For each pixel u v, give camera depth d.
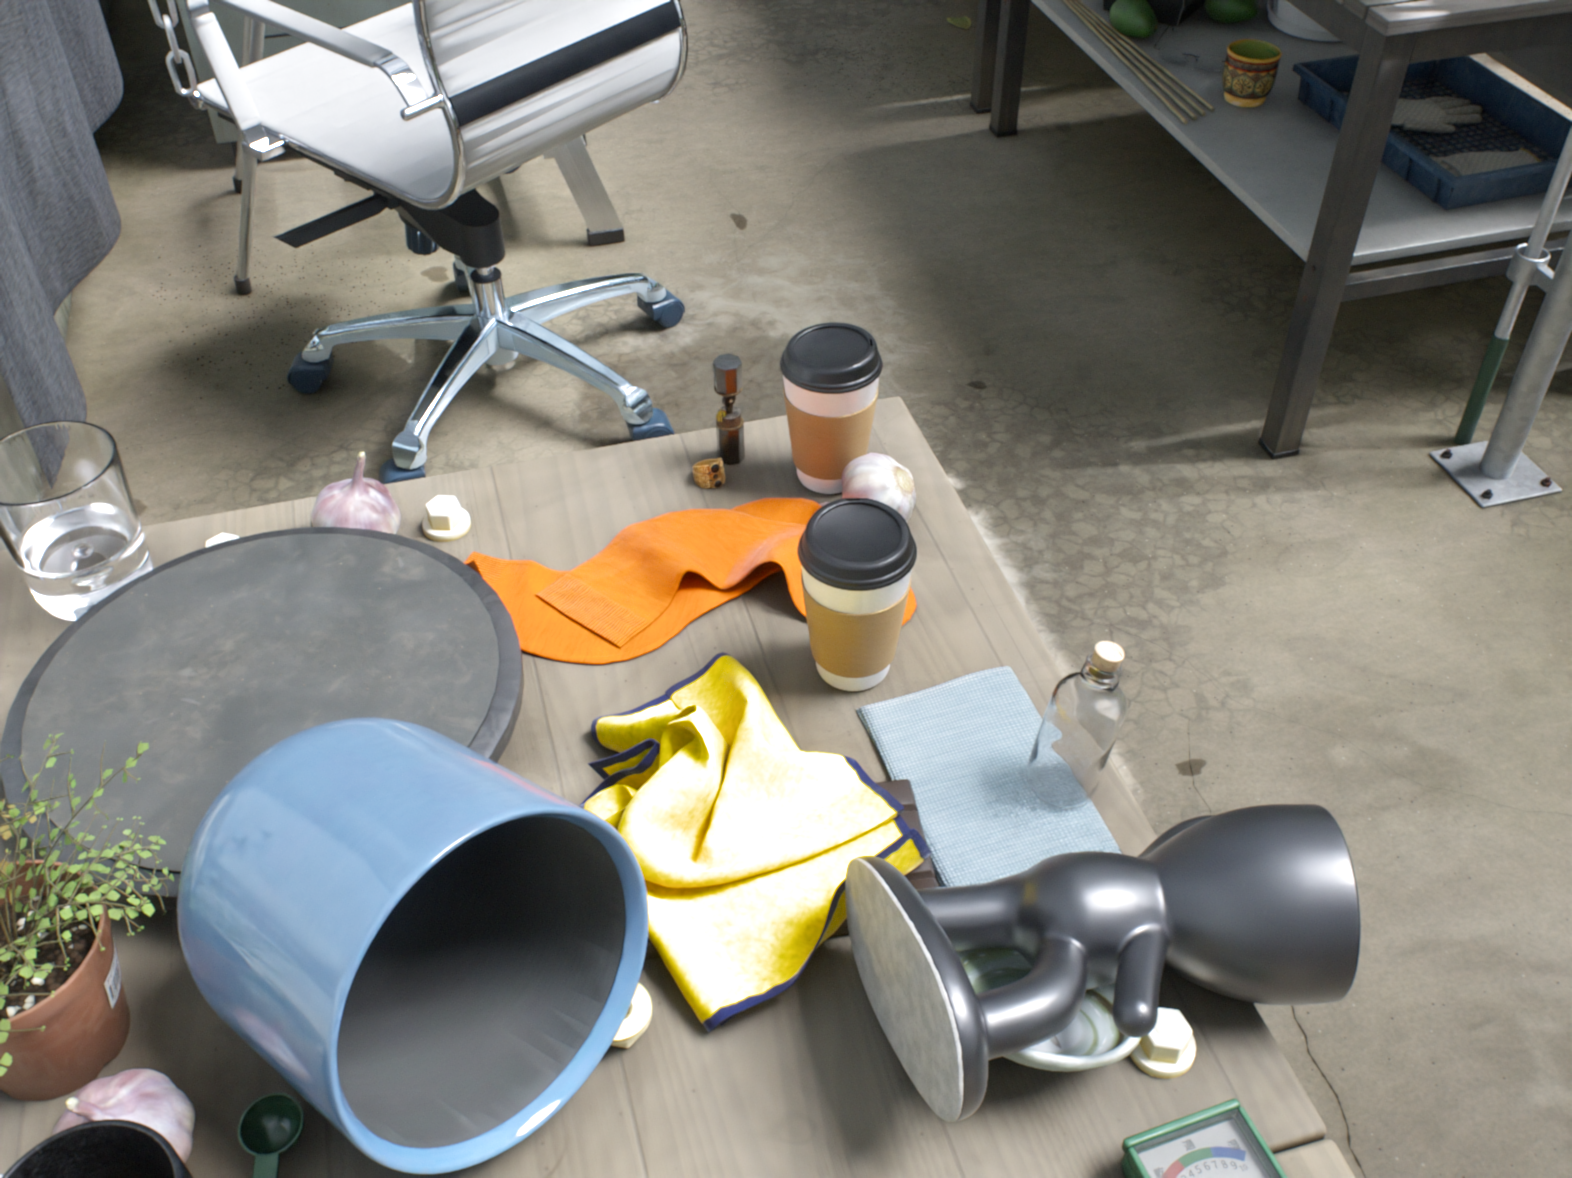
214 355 2.565
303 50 2.315
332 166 2.072
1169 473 2.310
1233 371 2.513
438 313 2.395
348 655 0.840
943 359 2.545
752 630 0.914
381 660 0.837
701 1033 0.711
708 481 1.013
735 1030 0.712
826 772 0.804
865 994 0.726
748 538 0.971
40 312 1.609
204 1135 0.674
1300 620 2.066
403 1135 0.614
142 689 0.822
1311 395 2.263
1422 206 2.271
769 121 3.224
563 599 0.929
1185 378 2.499
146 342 2.596
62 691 0.821
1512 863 1.759
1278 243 2.827
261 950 0.584
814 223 2.894
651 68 2.068
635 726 0.808
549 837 0.686
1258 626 2.057
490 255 2.299
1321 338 2.191
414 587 0.882
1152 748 1.895
